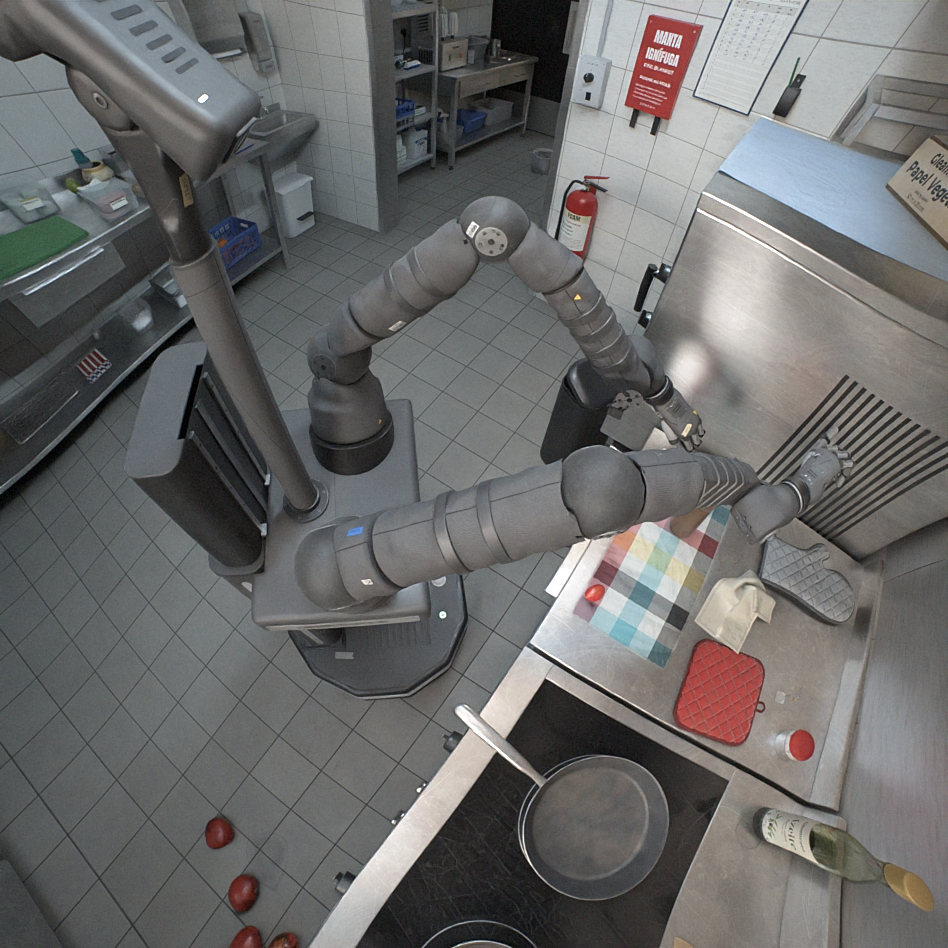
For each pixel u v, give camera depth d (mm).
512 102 3935
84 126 1643
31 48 209
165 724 1437
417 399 2237
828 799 664
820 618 892
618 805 704
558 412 1808
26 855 1200
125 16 223
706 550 962
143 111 230
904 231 693
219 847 1214
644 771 702
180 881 1192
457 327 2490
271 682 1578
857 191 774
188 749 1406
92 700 1436
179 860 1219
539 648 851
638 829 680
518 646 1716
